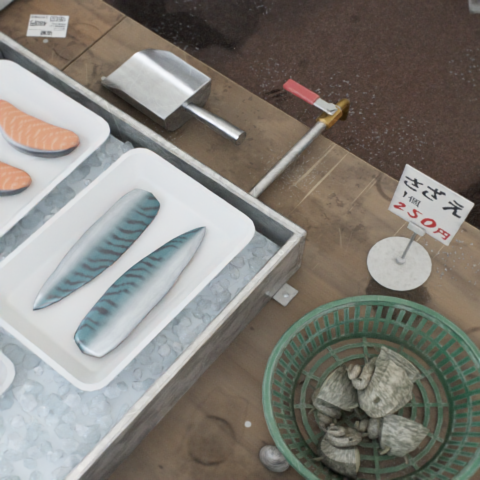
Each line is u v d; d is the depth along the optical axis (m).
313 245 1.099
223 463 0.973
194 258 1.000
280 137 1.177
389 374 0.918
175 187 1.029
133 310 0.954
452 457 0.939
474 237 1.103
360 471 0.963
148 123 1.190
